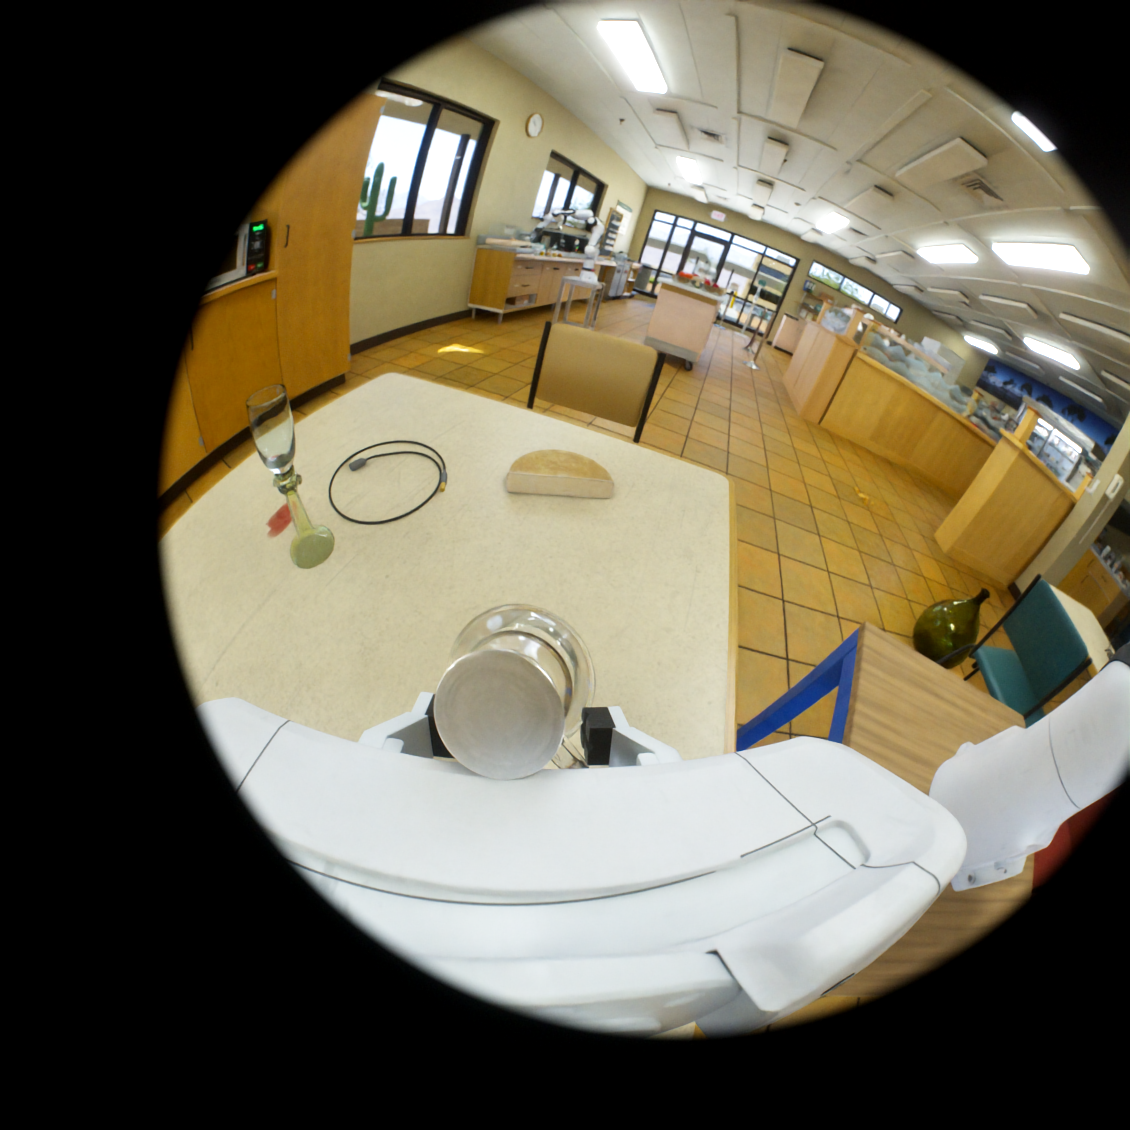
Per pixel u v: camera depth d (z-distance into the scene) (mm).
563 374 934
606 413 983
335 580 242
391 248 1869
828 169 2758
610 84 1892
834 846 55
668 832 58
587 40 1105
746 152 3148
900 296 7237
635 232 7465
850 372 3562
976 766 212
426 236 2156
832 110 1537
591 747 109
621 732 108
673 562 424
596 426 2219
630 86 1935
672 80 1730
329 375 1495
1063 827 361
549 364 920
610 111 2623
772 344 8594
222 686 104
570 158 3414
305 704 152
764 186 4099
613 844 52
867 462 3583
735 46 1042
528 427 551
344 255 1162
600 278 6162
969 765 222
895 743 280
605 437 601
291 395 1233
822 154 2443
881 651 381
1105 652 700
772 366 6063
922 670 372
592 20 832
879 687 336
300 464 311
